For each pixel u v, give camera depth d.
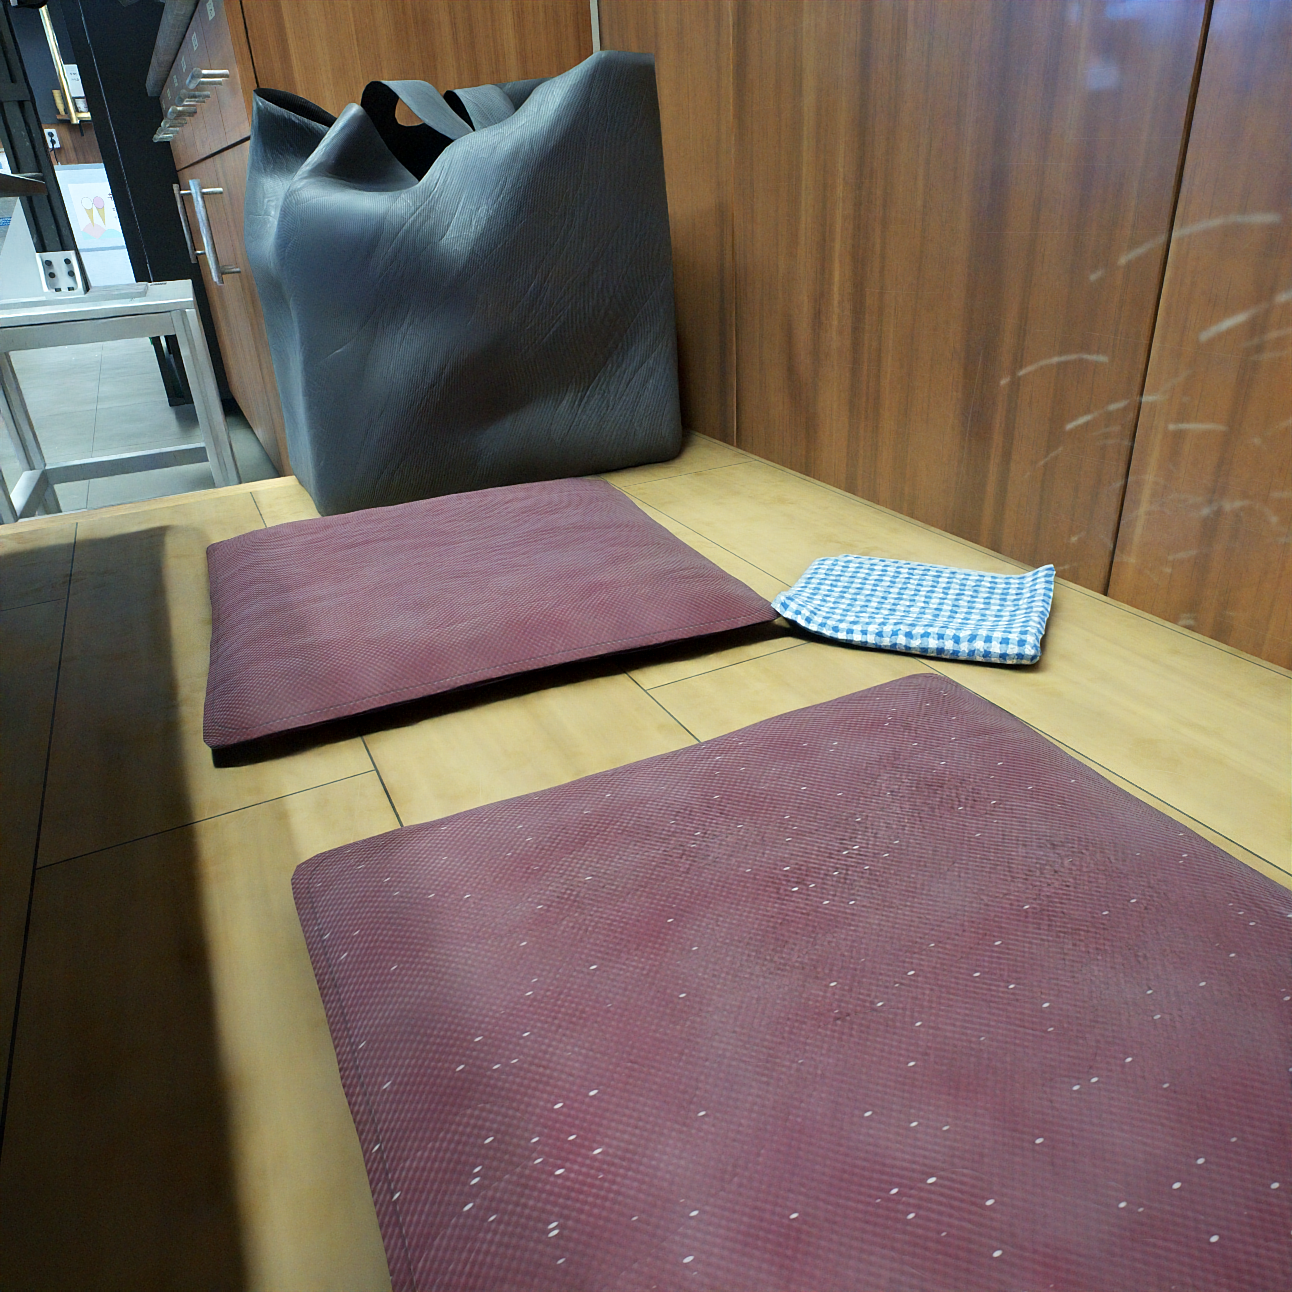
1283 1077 0.320
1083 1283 0.268
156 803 0.579
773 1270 0.276
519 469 1.094
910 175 0.852
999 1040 0.342
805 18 0.924
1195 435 0.671
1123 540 0.745
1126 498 0.734
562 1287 0.275
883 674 0.676
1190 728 0.594
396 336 0.964
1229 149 0.605
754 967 0.381
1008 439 0.824
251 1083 0.394
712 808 0.472
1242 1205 0.285
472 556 0.811
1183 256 0.648
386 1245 0.310
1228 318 0.631
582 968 0.382
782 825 0.457
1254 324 0.617
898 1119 0.318
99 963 0.460
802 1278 0.273
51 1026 0.427
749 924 0.401
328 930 0.434
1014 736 0.522
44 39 6.787
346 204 0.902
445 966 0.390
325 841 0.537
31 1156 0.369
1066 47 0.688
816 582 0.791
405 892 0.433
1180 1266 0.270
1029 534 0.829
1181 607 0.714
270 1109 0.382
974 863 0.426
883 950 0.385
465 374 0.999
